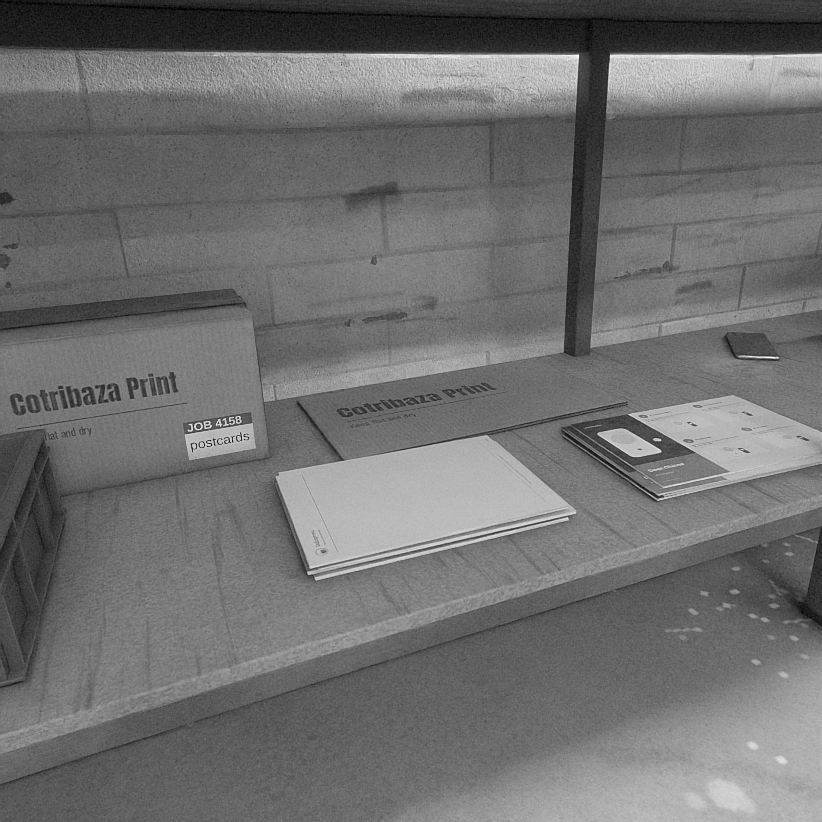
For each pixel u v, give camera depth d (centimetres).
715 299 159.5
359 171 118.6
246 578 69.2
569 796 69.3
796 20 126.8
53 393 82.8
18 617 60.3
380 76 114.6
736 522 76.3
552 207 135.2
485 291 135.9
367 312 128.0
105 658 59.1
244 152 110.7
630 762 72.8
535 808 68.2
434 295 131.9
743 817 66.7
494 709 80.1
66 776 74.0
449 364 138.3
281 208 115.7
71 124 100.7
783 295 167.3
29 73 96.9
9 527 57.8
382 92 115.6
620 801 68.6
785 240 161.5
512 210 132.1
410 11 100.5
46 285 106.7
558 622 93.9
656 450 90.1
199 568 71.2
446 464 86.5
